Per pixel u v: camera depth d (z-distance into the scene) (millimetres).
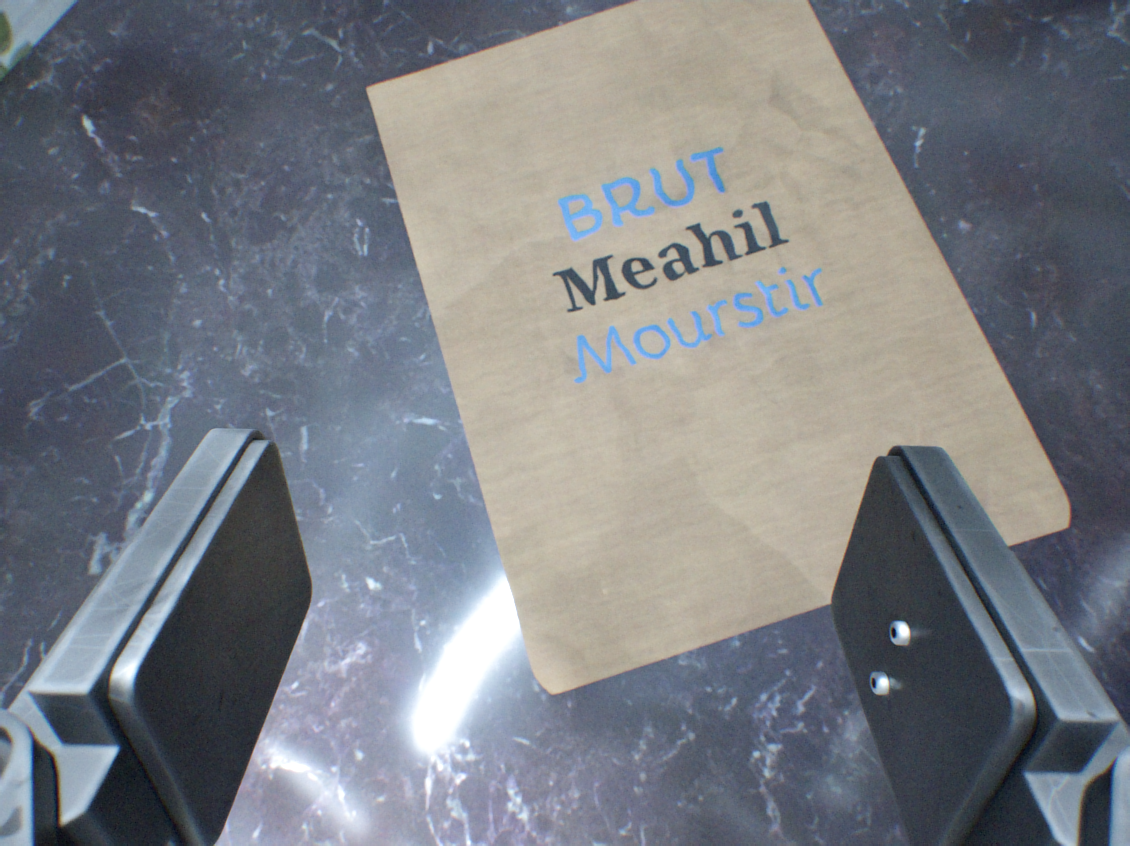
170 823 76
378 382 286
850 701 241
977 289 276
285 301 299
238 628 86
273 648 96
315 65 331
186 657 74
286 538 100
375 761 249
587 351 281
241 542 86
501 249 296
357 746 250
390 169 311
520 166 306
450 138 313
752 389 272
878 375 269
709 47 314
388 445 279
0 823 56
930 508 84
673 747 242
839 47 310
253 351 295
